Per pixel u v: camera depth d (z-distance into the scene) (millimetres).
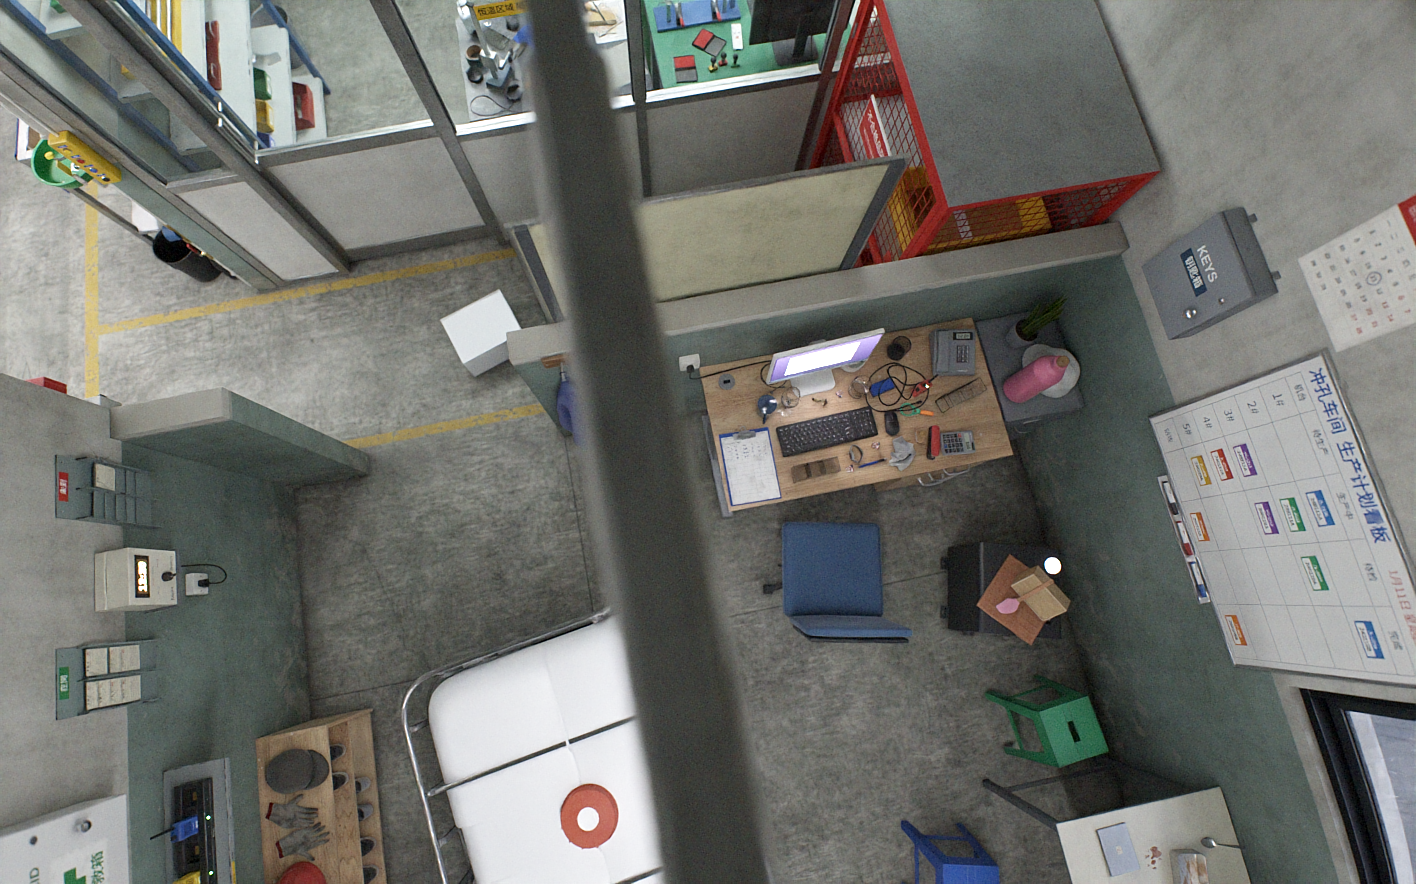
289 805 2825
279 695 3123
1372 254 1732
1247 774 2477
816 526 3082
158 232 3600
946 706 3358
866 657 3407
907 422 2907
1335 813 2151
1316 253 1878
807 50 3250
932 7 2434
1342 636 2000
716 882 468
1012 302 2931
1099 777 3289
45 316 3788
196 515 2790
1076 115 2340
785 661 3403
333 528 3539
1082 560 3246
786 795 3272
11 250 3875
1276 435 2096
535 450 3627
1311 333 1940
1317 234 1868
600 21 3160
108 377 3713
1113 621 3095
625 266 564
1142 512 2774
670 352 2714
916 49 2396
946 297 2712
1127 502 2854
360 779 3196
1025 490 3584
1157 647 2834
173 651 2524
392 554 3512
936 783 3284
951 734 3330
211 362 3731
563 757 2232
